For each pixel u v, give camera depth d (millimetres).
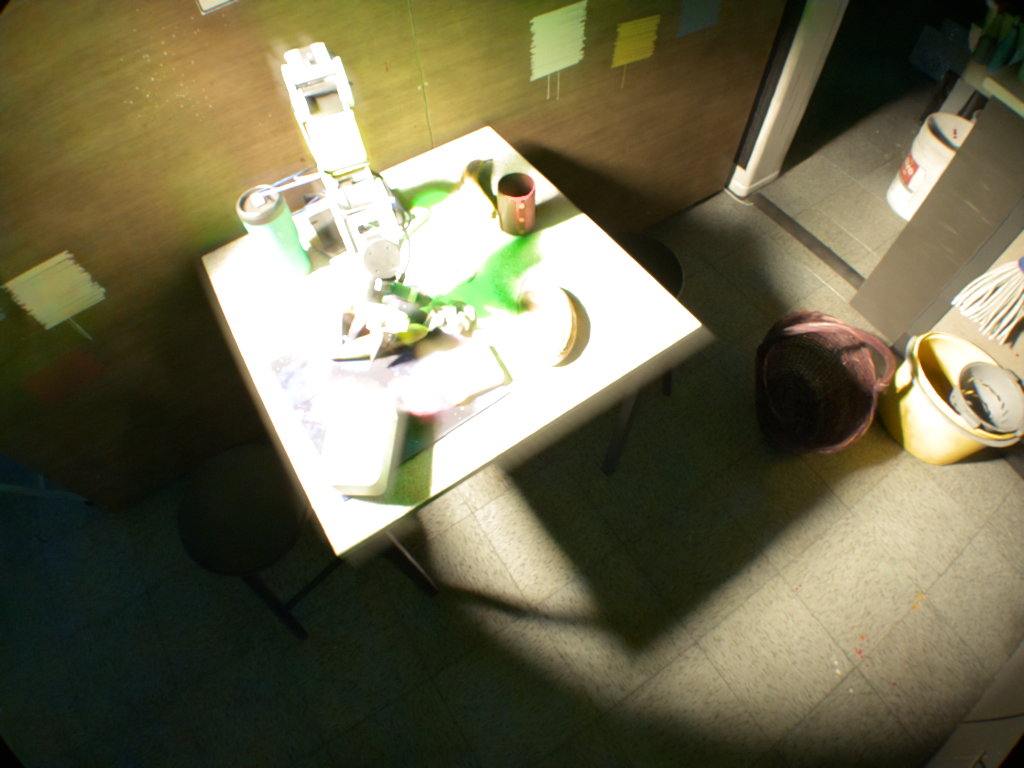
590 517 1497
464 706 1264
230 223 1069
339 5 877
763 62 1658
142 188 910
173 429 1394
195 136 902
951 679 1223
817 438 1559
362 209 752
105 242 937
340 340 895
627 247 1414
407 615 1378
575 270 994
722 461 1570
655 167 1766
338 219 753
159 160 893
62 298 958
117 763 1178
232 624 1370
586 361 891
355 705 1268
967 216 1336
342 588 1417
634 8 1227
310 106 711
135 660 1317
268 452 1139
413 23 976
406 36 988
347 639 1350
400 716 1255
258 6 805
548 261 1008
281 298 982
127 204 913
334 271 1012
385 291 875
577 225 1054
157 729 1229
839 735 1186
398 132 1139
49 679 1278
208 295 1163
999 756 818
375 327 824
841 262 1945
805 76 1737
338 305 860
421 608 1386
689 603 1371
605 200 1747
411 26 978
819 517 1471
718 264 1962
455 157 1174
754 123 1894
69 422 1170
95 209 883
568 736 1223
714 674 1280
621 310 944
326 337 928
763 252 1988
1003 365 1410
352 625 1367
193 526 1058
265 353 919
